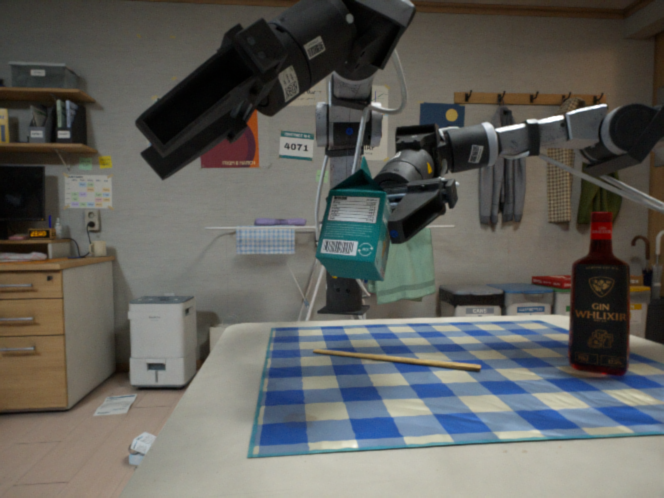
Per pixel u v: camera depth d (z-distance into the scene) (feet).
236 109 1.123
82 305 7.348
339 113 1.871
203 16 8.591
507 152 1.851
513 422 1.173
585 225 9.584
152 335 7.635
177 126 0.909
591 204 9.193
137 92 8.559
